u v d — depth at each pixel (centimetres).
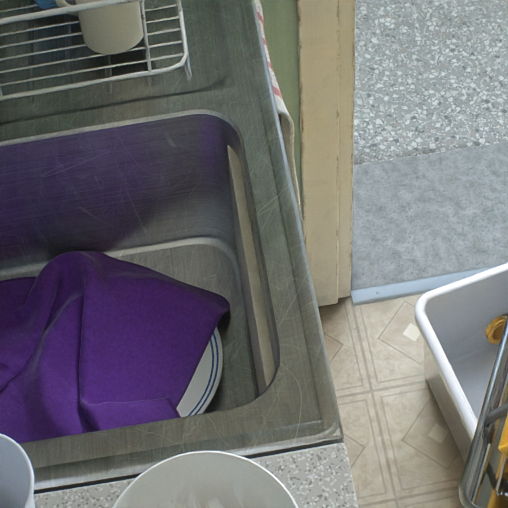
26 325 125.9
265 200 113.6
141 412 116.6
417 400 201.2
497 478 171.0
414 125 242.3
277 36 172.3
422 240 223.1
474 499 169.0
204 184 128.0
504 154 235.9
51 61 128.9
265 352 106.5
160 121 121.9
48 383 119.1
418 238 223.4
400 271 218.7
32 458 97.0
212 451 88.3
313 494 93.7
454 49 256.3
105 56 128.5
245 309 126.2
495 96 246.5
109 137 122.2
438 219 226.1
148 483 87.8
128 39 125.4
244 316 125.8
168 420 98.8
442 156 236.4
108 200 127.5
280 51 174.3
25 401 119.7
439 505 188.5
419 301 192.4
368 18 264.1
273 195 113.9
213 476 89.4
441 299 193.8
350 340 209.8
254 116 120.8
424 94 247.9
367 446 196.1
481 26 260.8
